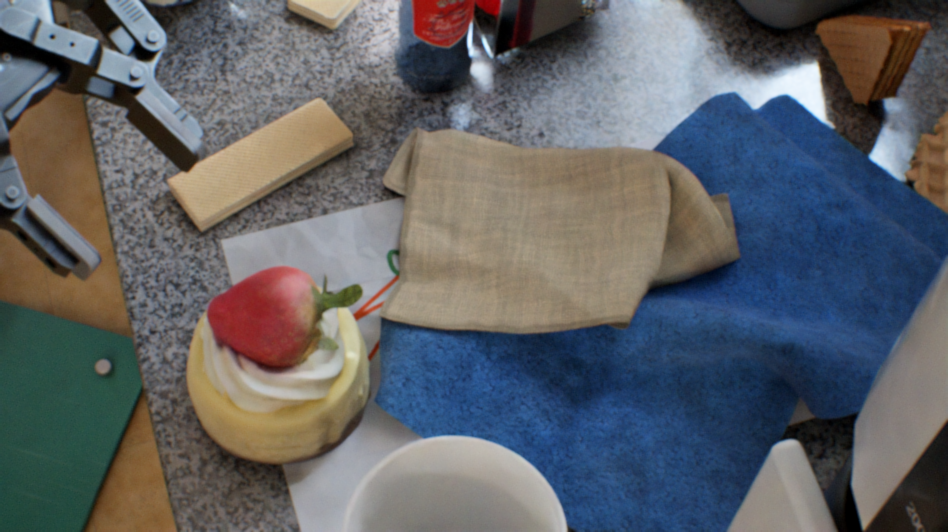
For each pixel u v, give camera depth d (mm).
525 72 720
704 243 639
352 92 708
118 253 651
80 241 547
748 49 737
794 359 595
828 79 729
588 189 661
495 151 685
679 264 639
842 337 614
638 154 654
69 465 1501
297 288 566
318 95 706
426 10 656
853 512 509
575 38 735
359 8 740
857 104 720
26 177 1720
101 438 1521
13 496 1477
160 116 577
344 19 735
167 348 625
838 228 647
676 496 592
